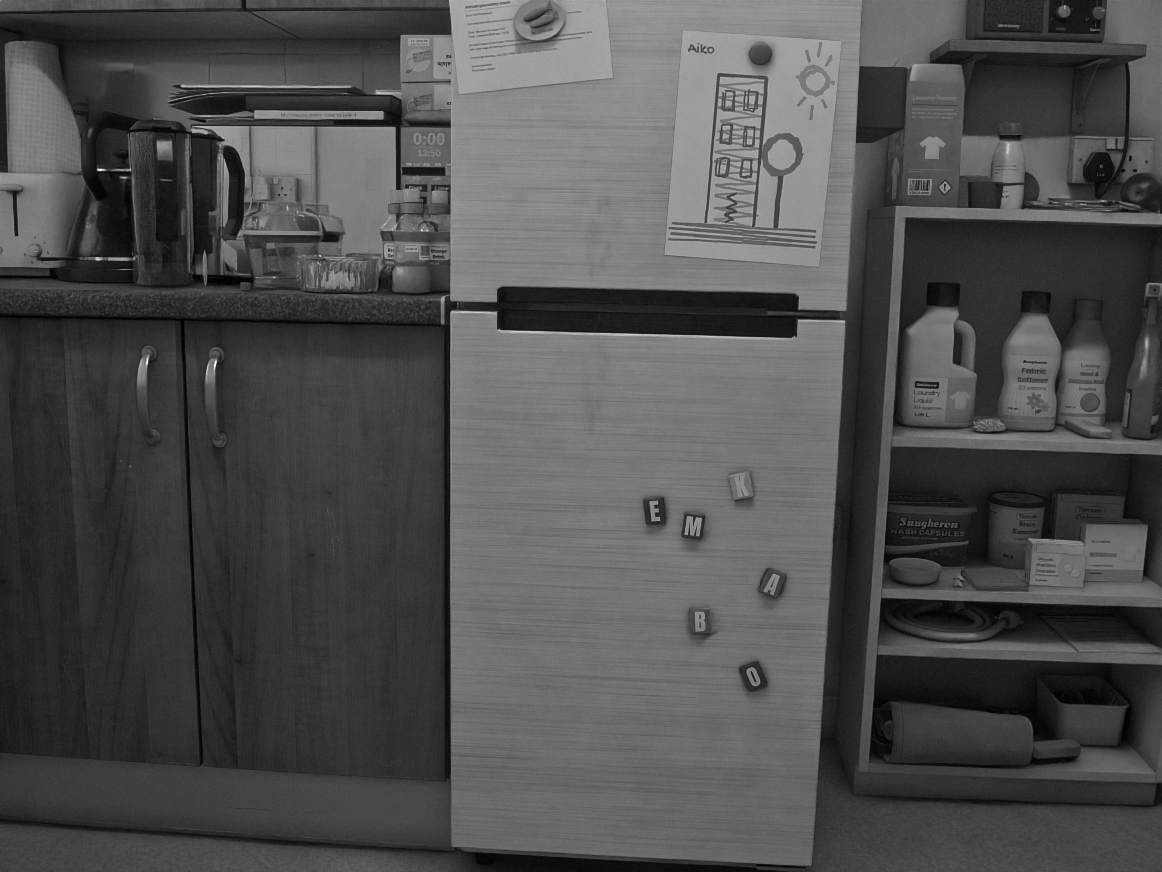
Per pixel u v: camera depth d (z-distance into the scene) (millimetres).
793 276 1571
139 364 1704
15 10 1908
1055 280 2158
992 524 2160
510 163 1573
